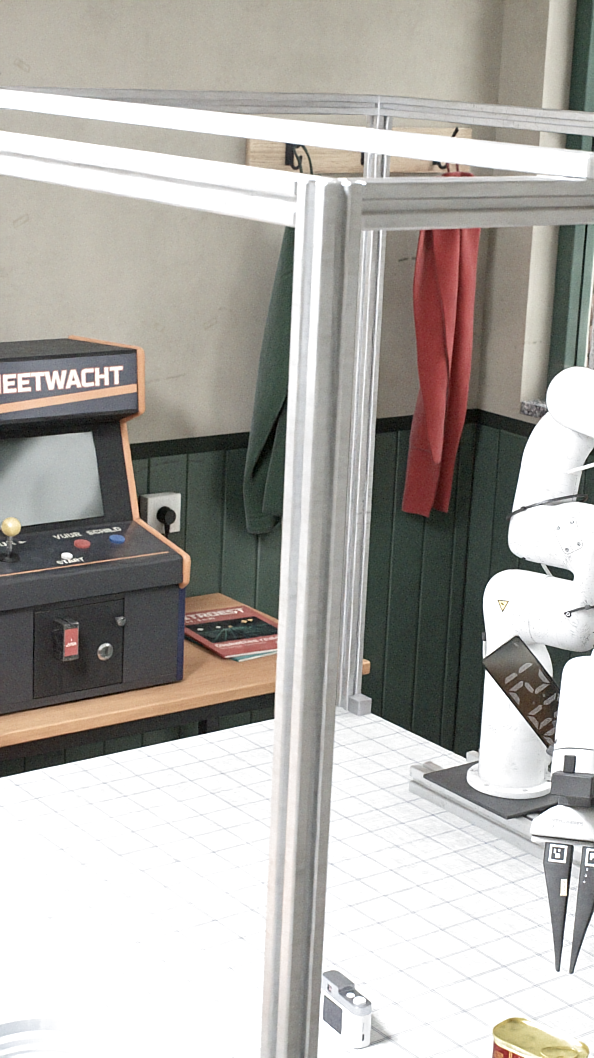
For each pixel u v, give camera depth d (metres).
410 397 4.505
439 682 4.776
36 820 2.667
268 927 1.305
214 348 4.142
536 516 2.643
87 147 1.383
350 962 2.301
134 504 3.727
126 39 3.843
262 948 2.326
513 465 4.556
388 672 4.665
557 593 2.624
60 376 3.549
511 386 4.530
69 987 2.210
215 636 3.929
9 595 3.386
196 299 4.085
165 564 3.572
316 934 1.299
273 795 1.282
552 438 2.658
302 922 1.289
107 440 3.707
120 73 3.853
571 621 2.601
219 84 3.997
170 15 3.890
